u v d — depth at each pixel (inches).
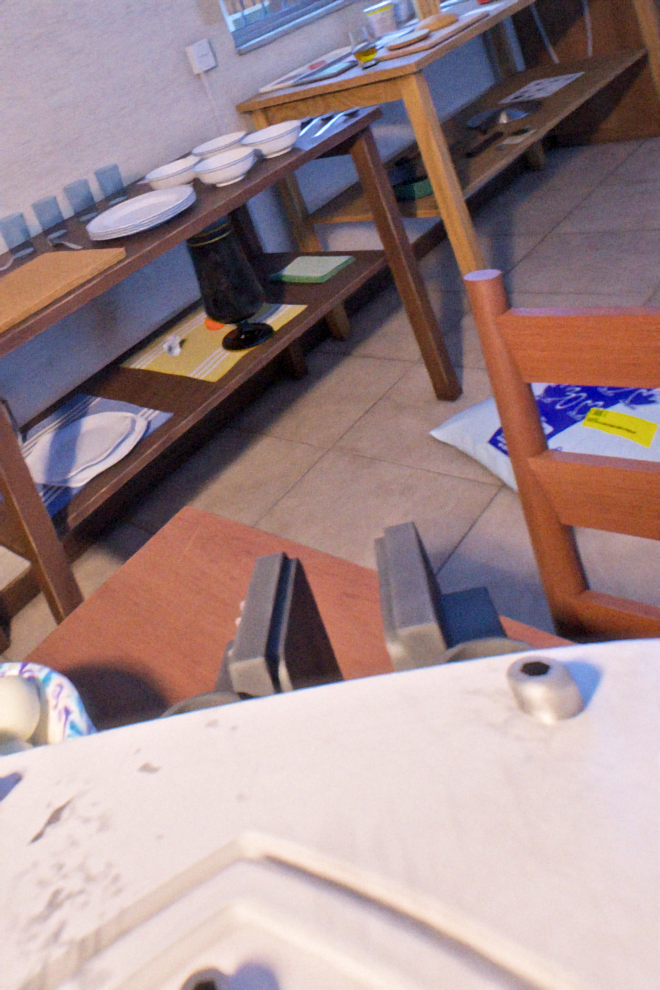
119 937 2.20
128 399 73.49
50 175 85.30
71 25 88.62
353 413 89.32
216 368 72.67
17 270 67.94
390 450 80.77
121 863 2.37
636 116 136.14
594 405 69.13
